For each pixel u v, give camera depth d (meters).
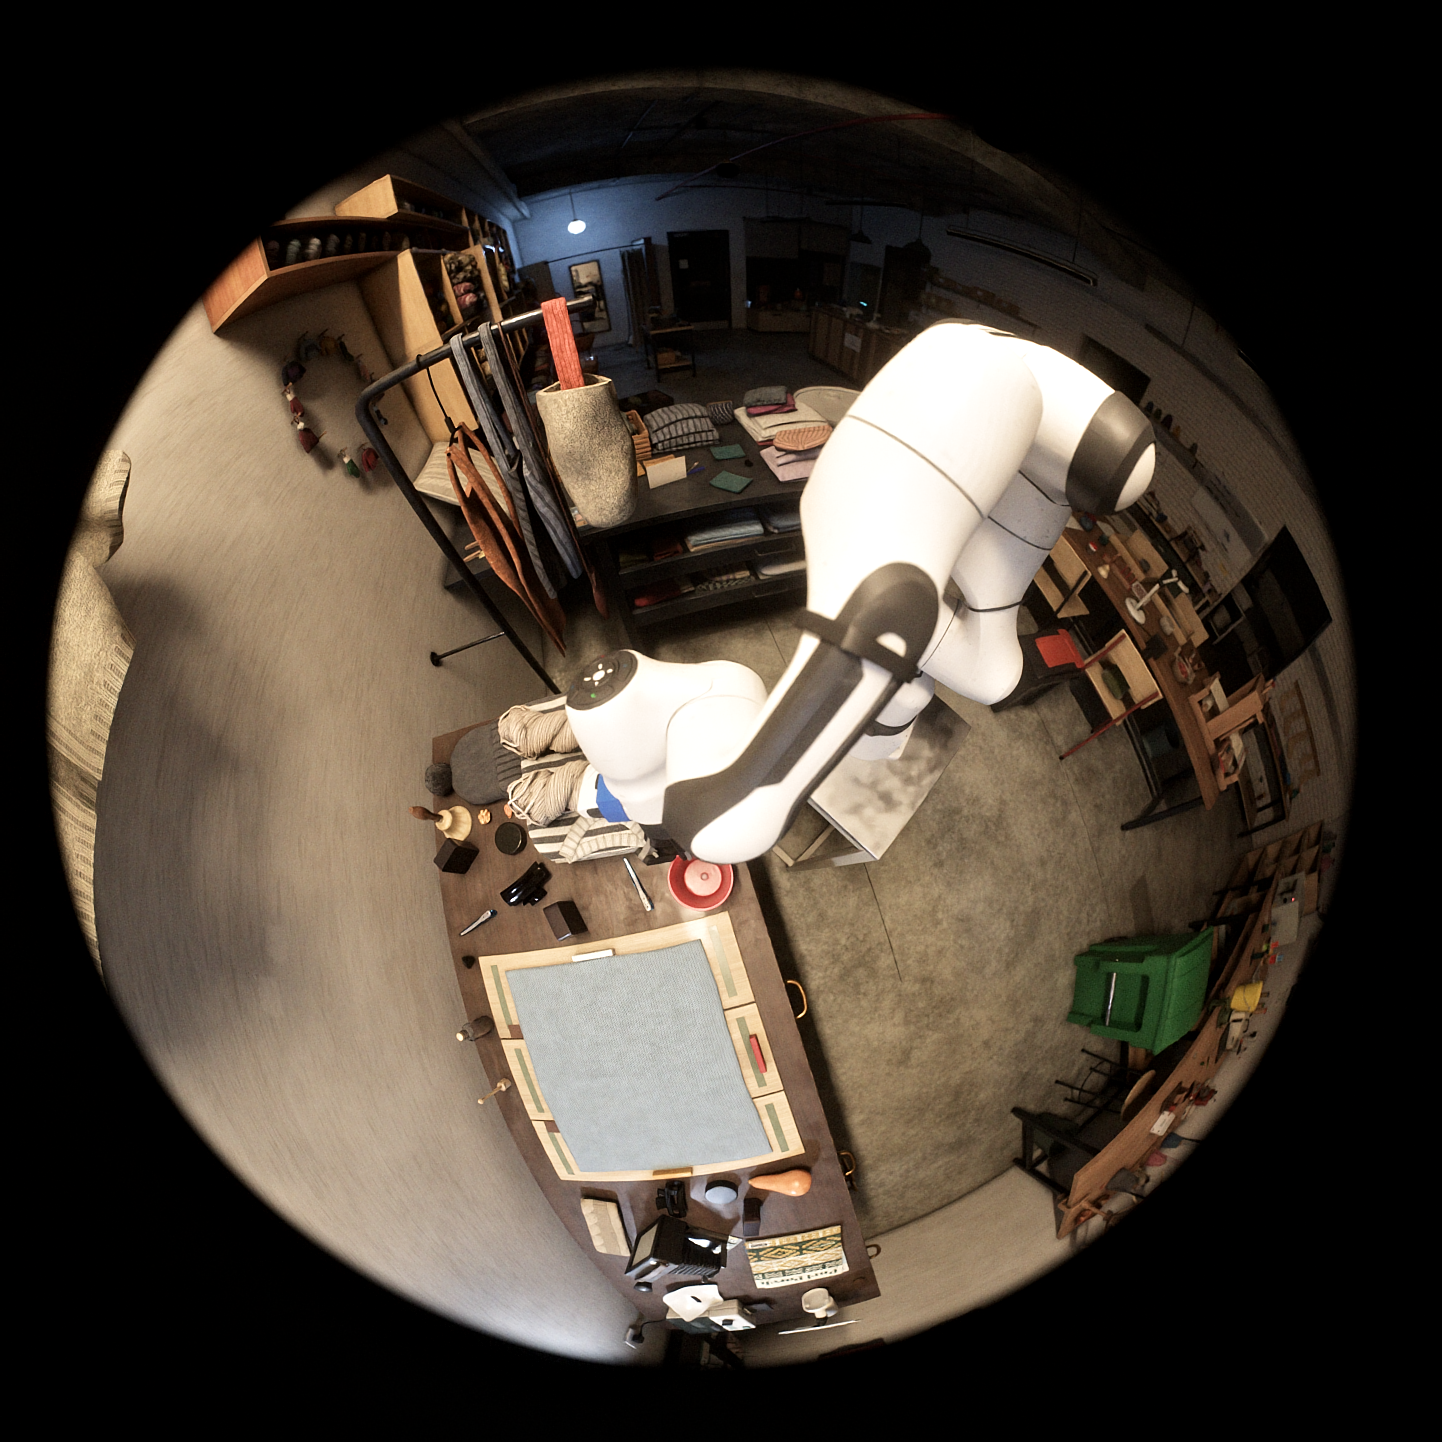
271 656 0.398
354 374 0.518
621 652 0.325
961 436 0.138
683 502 1.152
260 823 0.322
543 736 0.626
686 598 1.538
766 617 2.164
